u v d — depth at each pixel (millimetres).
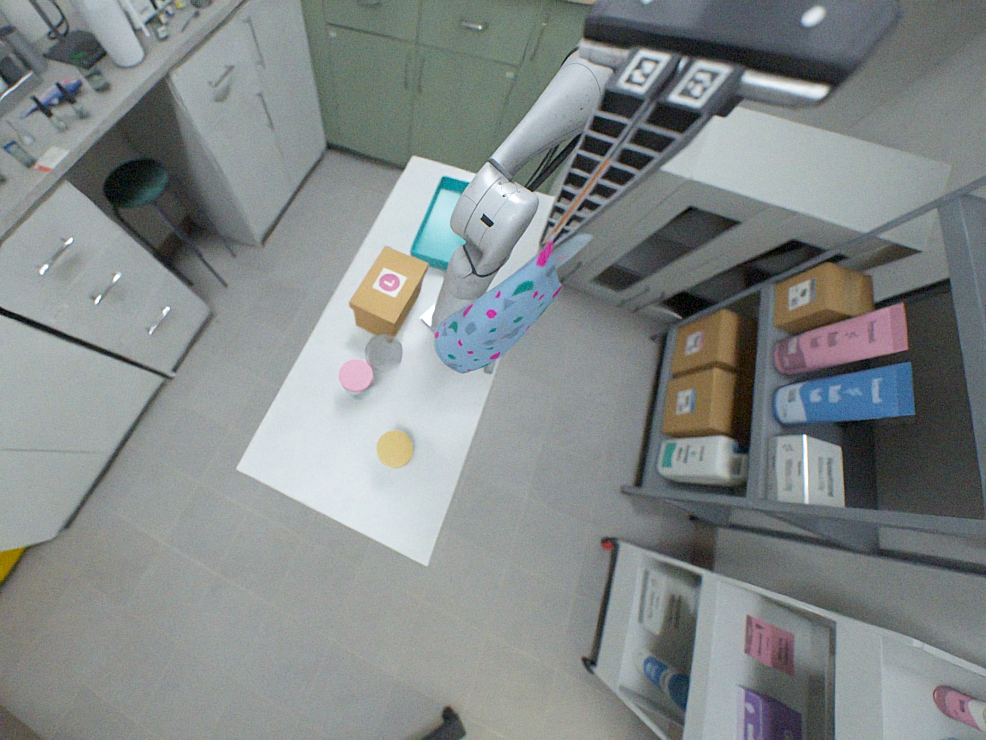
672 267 1268
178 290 1364
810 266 992
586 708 1114
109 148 1340
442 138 1661
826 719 739
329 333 678
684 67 155
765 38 135
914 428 840
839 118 1335
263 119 1423
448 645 1188
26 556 1324
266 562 1296
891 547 796
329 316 692
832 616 623
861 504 842
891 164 875
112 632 1227
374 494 569
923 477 792
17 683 1178
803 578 930
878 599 782
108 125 890
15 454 1015
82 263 977
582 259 1456
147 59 961
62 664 1196
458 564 1276
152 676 1178
